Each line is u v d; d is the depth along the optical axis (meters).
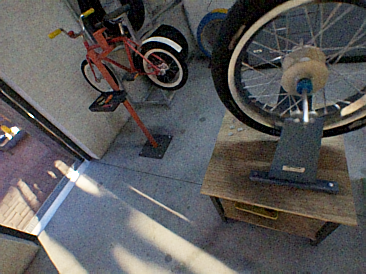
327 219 0.607
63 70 1.626
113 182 1.769
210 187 0.835
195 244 1.168
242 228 1.137
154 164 1.742
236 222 1.172
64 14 1.580
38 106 1.504
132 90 2.435
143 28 1.814
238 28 0.470
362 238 0.902
